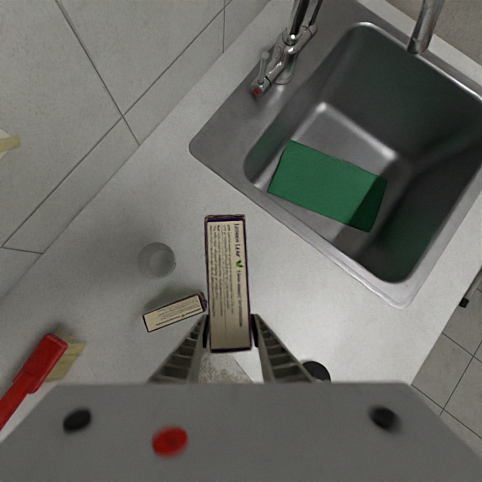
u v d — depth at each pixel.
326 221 0.744
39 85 0.278
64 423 0.066
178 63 0.444
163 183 0.492
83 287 0.459
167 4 0.348
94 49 0.303
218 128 0.511
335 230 0.740
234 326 0.170
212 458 0.058
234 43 0.541
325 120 0.787
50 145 0.337
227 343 0.168
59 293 0.455
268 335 0.166
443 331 1.373
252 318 0.190
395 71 0.605
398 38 0.559
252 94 0.524
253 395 0.077
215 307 0.172
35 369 0.380
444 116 0.616
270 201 0.494
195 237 0.480
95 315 0.453
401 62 0.583
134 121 0.445
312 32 0.497
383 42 0.573
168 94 0.476
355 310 0.474
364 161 0.775
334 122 0.787
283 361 0.136
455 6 0.519
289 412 0.071
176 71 0.453
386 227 0.696
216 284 0.175
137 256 0.470
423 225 0.555
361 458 0.058
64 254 0.465
